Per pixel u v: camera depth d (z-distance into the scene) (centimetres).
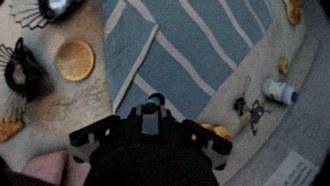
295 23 45.1
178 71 34.4
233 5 35.2
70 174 30.5
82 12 25.1
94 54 28.1
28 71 22.0
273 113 44.9
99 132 12.8
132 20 27.7
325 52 43.0
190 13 31.9
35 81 23.3
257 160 38.7
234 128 47.4
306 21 65.5
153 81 33.2
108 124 13.8
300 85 43.6
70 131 29.9
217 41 36.1
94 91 29.9
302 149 30.2
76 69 26.8
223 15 34.9
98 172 5.8
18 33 20.8
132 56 29.6
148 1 28.4
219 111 42.6
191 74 35.9
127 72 30.0
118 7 25.0
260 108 37.2
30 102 23.6
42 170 23.1
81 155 10.6
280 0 42.6
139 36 29.1
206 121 41.9
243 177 37.4
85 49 26.5
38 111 26.3
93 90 29.8
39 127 27.0
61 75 25.9
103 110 31.5
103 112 31.6
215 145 12.2
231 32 37.0
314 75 42.5
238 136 47.9
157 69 32.8
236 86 42.6
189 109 38.1
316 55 46.7
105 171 5.7
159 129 17.3
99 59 28.7
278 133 40.2
